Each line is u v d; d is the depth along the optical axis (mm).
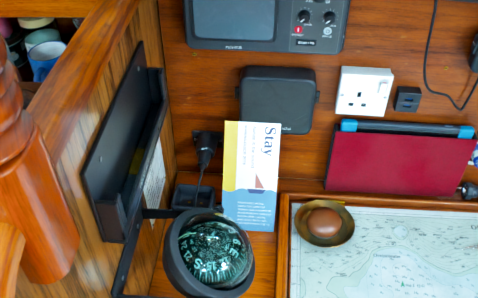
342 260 859
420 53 773
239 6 710
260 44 756
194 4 715
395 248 874
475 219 918
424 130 857
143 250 771
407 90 814
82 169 490
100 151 529
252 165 881
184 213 664
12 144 304
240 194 897
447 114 853
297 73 802
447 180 927
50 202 355
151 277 837
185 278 603
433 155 885
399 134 869
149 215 735
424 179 931
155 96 737
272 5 704
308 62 810
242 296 811
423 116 863
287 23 726
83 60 475
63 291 458
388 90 798
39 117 411
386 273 836
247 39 750
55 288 439
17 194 315
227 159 882
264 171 882
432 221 918
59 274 387
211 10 720
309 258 864
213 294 612
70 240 397
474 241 880
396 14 731
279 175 1008
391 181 944
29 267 369
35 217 338
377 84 793
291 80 792
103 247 573
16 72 909
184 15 735
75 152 473
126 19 590
